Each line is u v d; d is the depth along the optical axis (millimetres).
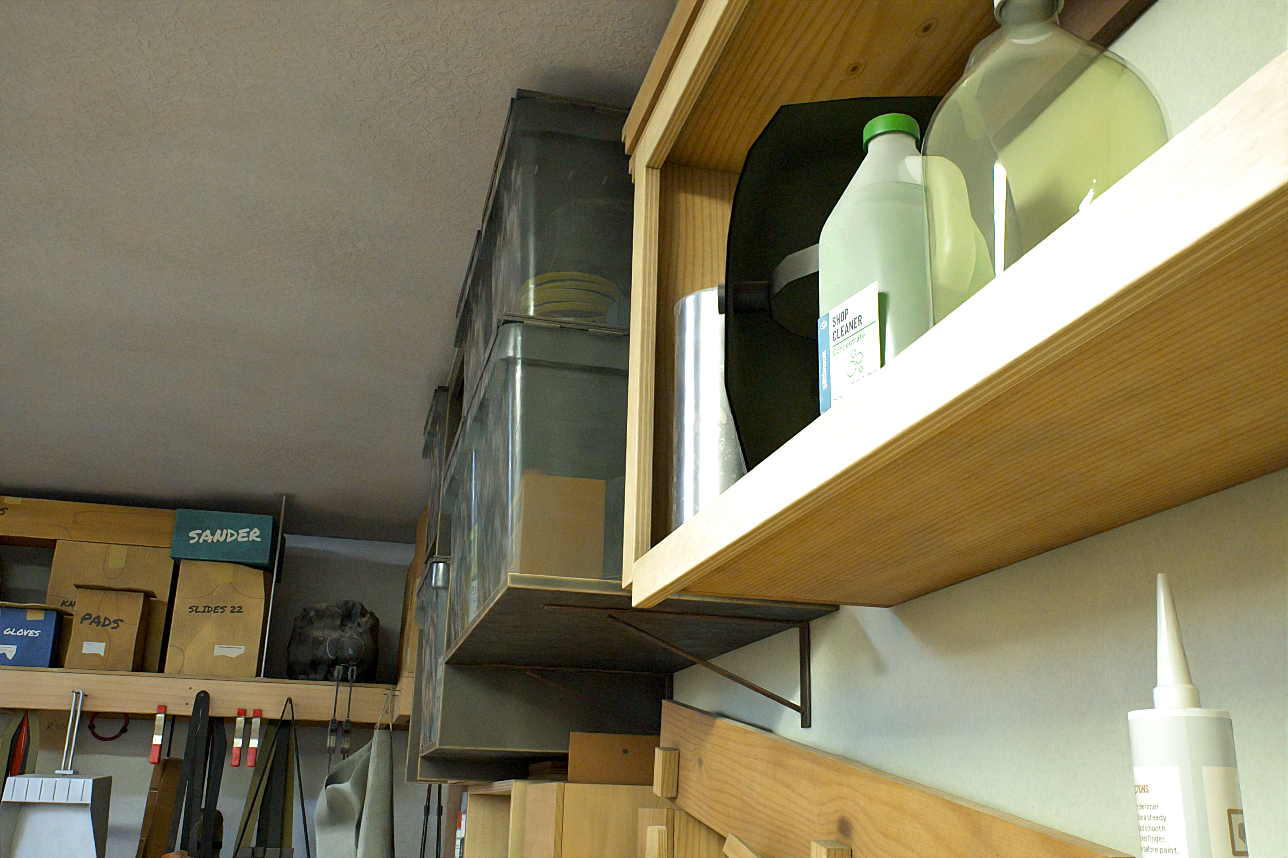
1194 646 811
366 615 3837
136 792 3911
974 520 892
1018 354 510
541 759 2317
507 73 1571
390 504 3824
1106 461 740
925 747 1164
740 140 1297
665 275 1302
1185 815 588
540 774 2233
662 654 1824
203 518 3639
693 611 1432
